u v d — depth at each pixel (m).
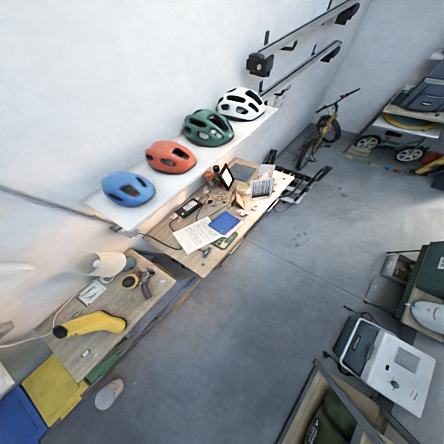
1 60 0.303
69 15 0.327
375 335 1.126
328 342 1.363
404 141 2.219
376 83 1.857
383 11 1.434
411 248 1.681
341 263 1.660
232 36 0.627
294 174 1.984
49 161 0.449
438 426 0.887
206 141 0.641
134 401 1.274
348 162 2.314
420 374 0.968
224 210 1.074
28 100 0.356
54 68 0.355
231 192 1.142
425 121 1.747
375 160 2.296
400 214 1.873
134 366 1.379
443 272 1.059
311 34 1.032
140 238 1.033
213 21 0.540
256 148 1.561
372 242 1.740
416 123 1.741
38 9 0.299
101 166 0.564
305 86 1.504
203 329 1.471
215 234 0.991
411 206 1.911
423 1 1.306
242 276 1.668
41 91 0.361
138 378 1.339
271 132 1.593
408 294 1.176
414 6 1.343
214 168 1.061
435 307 0.985
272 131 1.596
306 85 1.507
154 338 1.465
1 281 0.492
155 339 1.460
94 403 1.285
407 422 0.988
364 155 2.342
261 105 0.696
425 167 2.010
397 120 1.788
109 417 1.241
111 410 1.259
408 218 1.842
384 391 0.945
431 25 1.380
